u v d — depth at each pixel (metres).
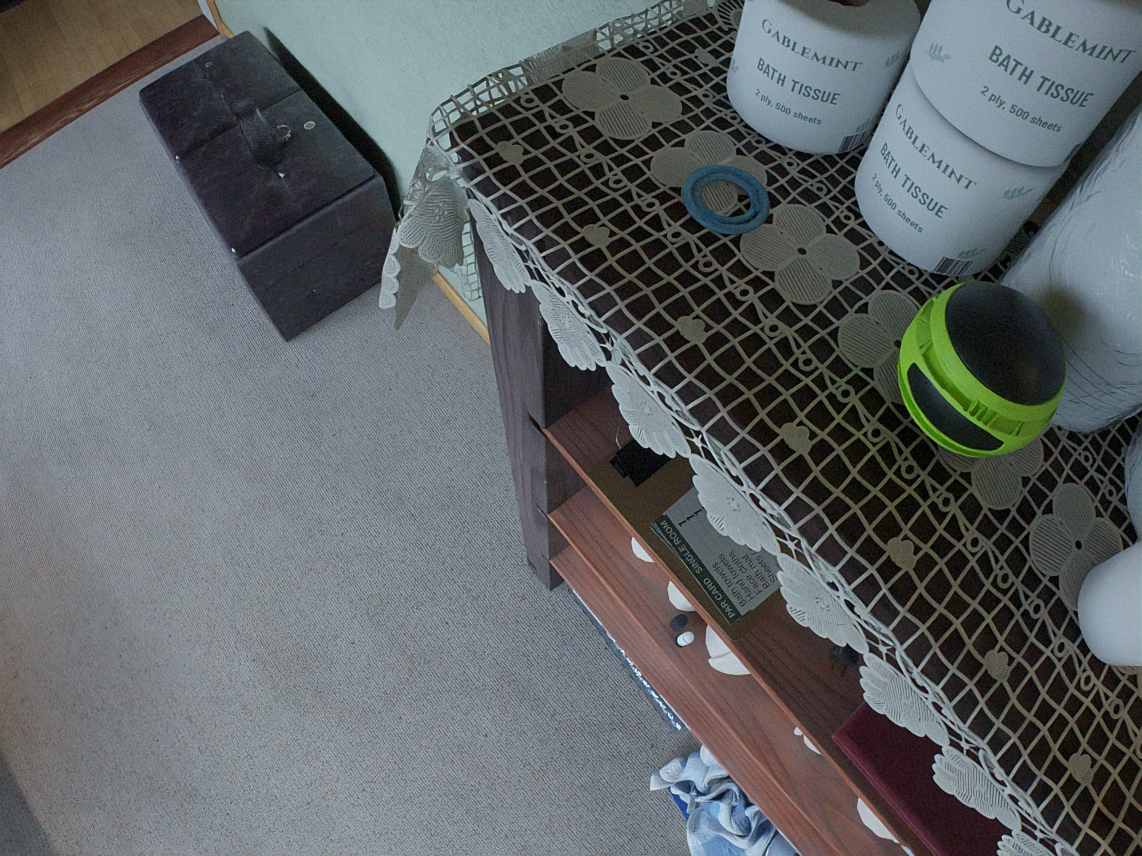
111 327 1.982
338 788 1.478
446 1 0.971
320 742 1.522
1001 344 0.278
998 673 0.293
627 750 1.539
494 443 1.853
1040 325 0.279
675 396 0.350
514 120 0.438
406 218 0.520
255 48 1.892
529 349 0.595
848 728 0.598
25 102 2.471
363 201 1.729
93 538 1.701
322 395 1.899
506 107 0.444
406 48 1.206
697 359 0.367
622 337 0.363
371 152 1.846
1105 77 0.241
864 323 0.379
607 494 0.705
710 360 0.360
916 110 0.326
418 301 2.031
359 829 1.439
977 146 0.307
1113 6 0.212
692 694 1.251
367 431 1.858
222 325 1.988
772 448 0.348
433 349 1.966
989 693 0.288
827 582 0.521
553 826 1.461
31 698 1.502
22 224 2.169
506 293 0.555
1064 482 0.342
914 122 0.330
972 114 0.294
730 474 0.720
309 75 1.901
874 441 0.346
